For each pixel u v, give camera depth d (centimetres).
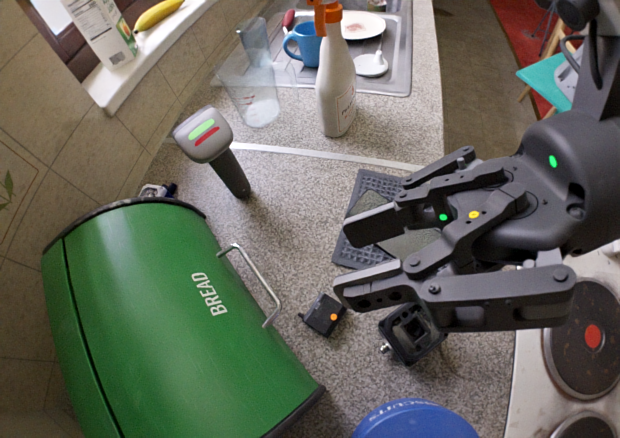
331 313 34.0
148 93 47.3
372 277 12.8
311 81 57.8
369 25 68.3
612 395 24.0
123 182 45.9
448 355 31.9
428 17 70.4
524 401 26.9
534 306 7.8
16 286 25.3
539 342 30.2
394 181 44.2
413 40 64.0
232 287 33.2
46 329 30.0
